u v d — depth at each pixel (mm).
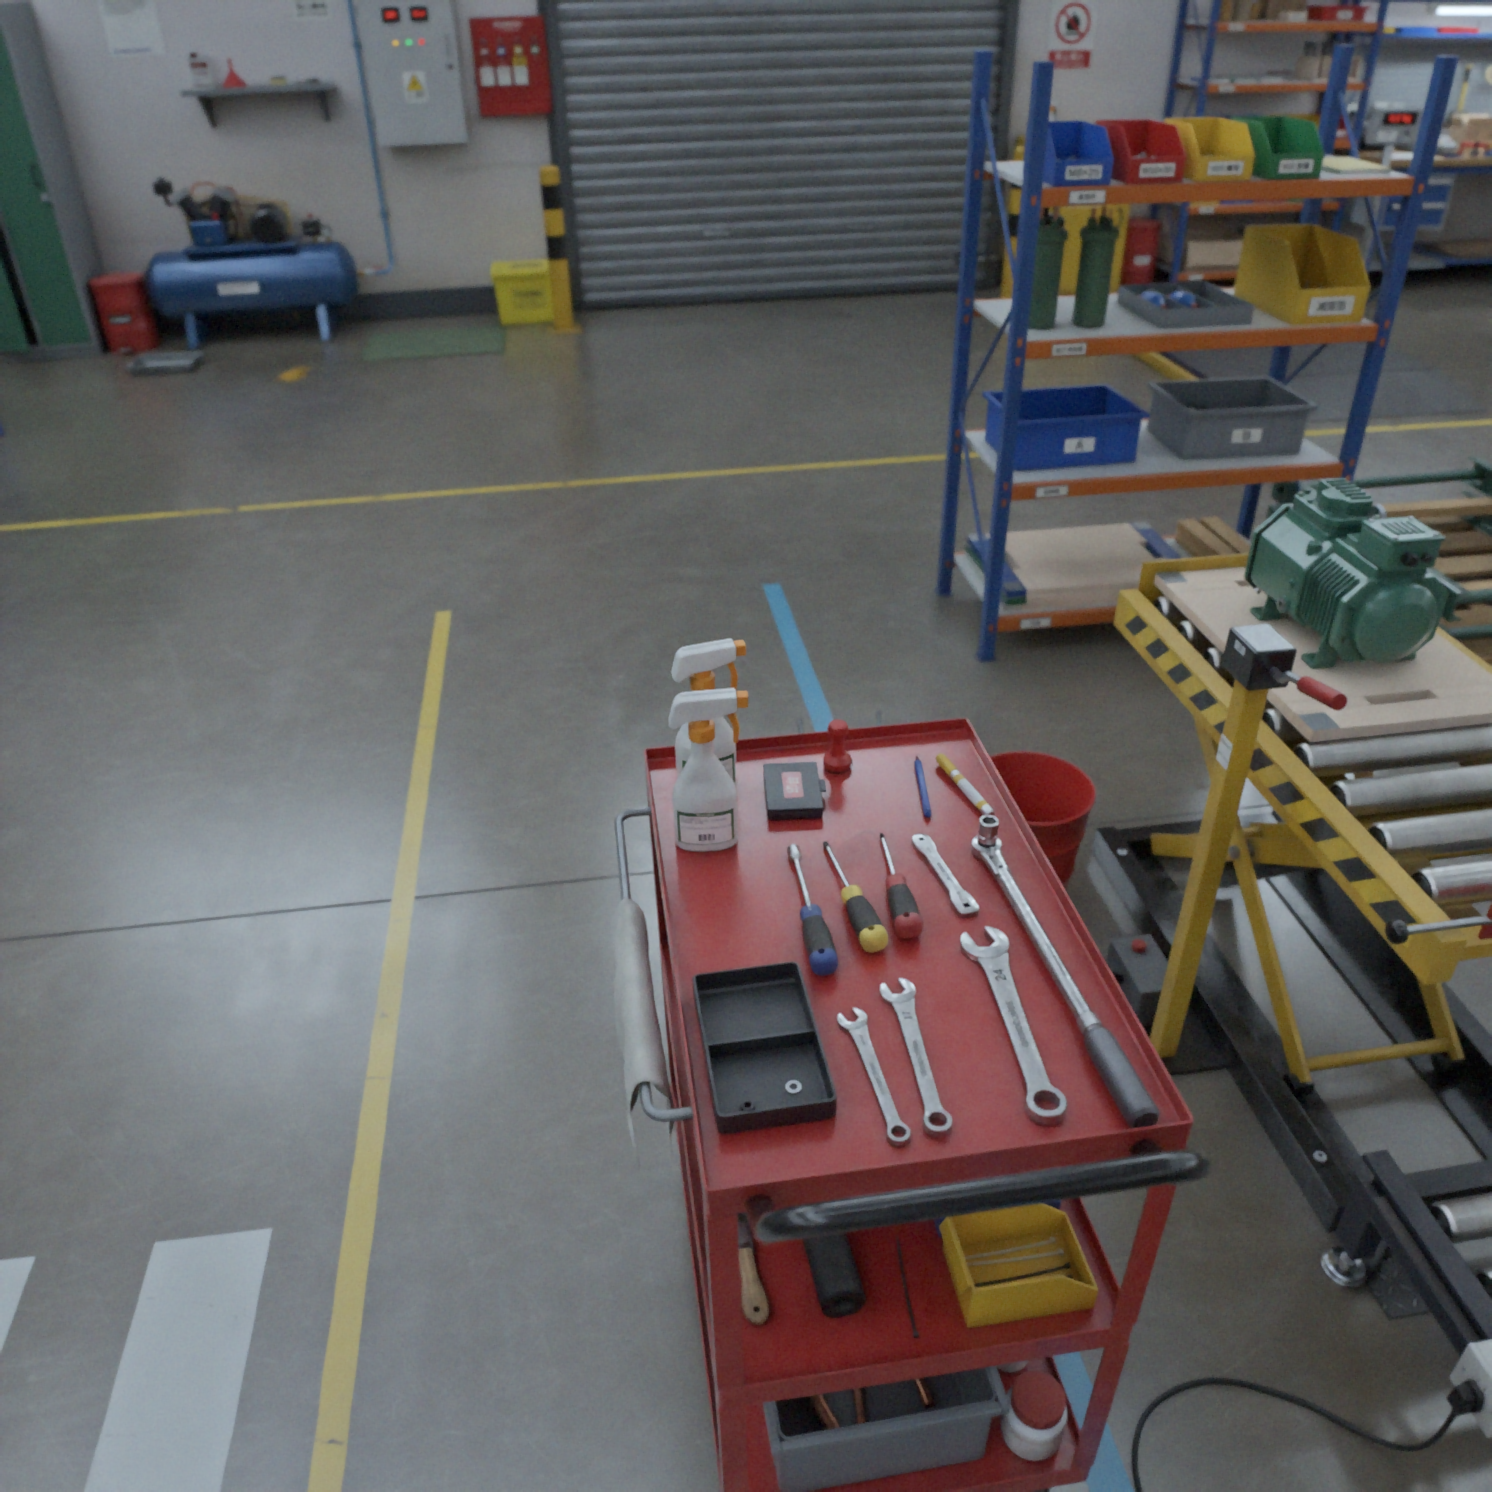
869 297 7629
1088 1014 1266
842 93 7058
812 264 7549
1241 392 3712
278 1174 2152
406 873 2867
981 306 3487
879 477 4977
